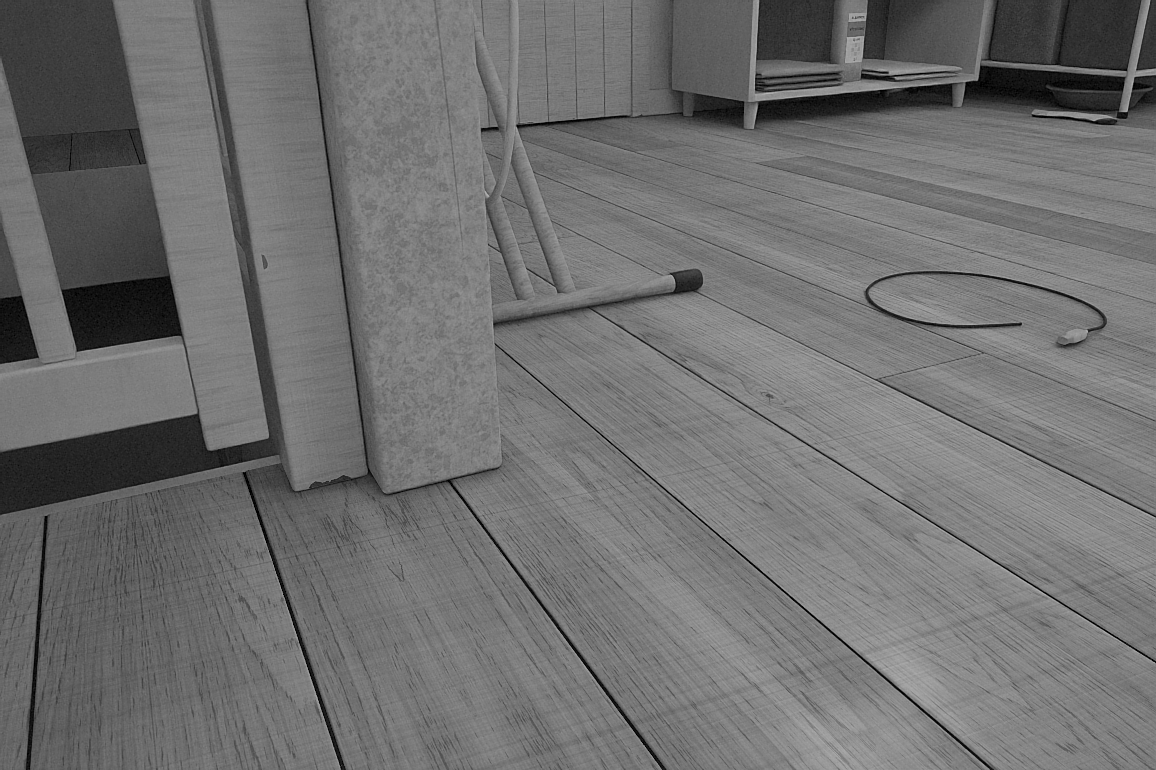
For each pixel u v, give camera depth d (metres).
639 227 1.489
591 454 0.783
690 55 2.527
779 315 1.091
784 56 2.758
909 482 0.728
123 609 0.603
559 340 1.032
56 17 2.513
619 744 0.487
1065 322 1.045
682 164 1.974
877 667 0.536
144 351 0.651
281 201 0.652
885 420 0.829
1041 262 1.257
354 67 0.604
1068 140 2.118
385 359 0.685
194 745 0.494
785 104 2.826
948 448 0.778
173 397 0.669
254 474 0.766
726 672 0.535
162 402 0.667
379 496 0.728
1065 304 1.100
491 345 0.719
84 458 3.157
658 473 0.751
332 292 0.691
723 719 0.501
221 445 0.695
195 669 0.548
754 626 0.572
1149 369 0.918
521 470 0.761
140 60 0.586
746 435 0.809
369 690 0.529
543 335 1.048
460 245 0.679
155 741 0.497
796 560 0.635
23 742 0.499
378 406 0.696
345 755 0.485
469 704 0.516
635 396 0.890
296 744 0.492
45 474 3.121
